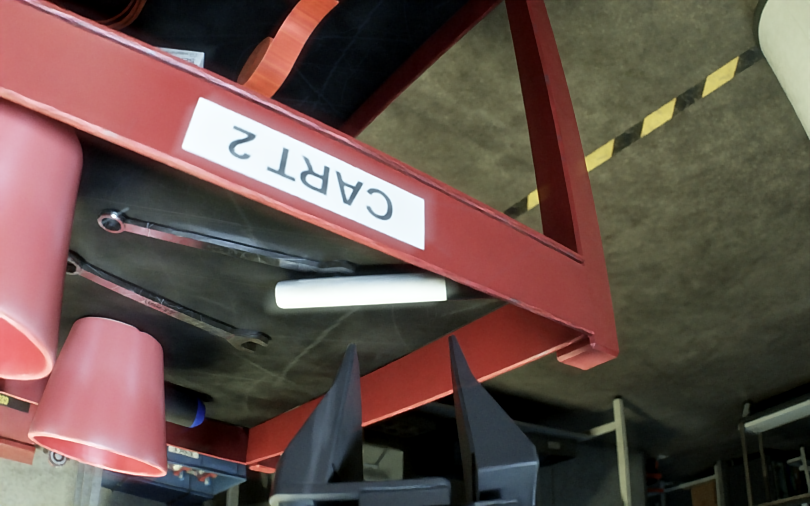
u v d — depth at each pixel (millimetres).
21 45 152
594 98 1266
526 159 1456
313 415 215
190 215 271
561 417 3369
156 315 367
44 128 192
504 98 1281
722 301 2114
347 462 215
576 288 291
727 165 1431
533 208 1630
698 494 5382
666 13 1038
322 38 557
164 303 344
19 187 172
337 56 578
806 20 847
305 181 209
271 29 544
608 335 299
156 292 339
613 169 1476
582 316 284
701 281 1976
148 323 378
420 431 2655
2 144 171
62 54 162
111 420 330
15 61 149
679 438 4081
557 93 388
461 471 2675
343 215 214
